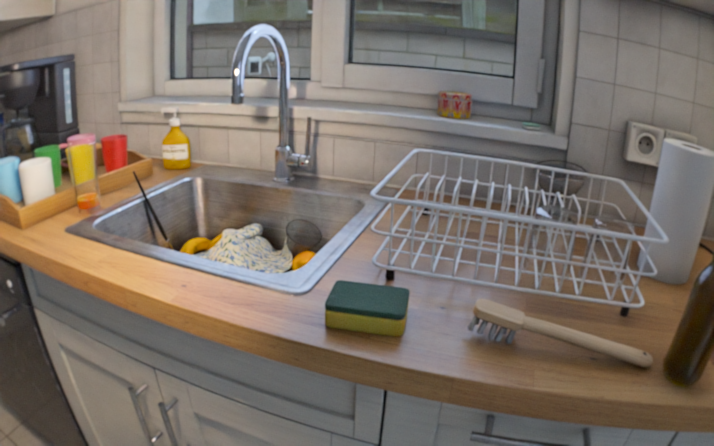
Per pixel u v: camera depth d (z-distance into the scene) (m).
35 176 0.802
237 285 0.623
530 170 0.947
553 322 0.554
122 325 0.709
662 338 0.503
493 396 0.452
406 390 0.486
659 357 0.466
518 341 0.518
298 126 1.104
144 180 1.068
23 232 0.741
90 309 0.734
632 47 0.775
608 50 0.798
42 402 0.998
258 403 0.638
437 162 1.012
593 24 0.791
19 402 1.114
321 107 1.062
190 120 1.204
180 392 0.702
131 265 0.655
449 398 0.471
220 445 0.735
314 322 0.550
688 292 0.615
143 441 0.850
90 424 0.925
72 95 1.183
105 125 1.314
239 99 0.828
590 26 0.794
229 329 0.544
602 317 0.561
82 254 0.676
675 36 0.727
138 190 0.994
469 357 0.491
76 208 0.874
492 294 0.623
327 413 0.597
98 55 1.234
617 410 0.407
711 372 0.422
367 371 0.494
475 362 0.483
